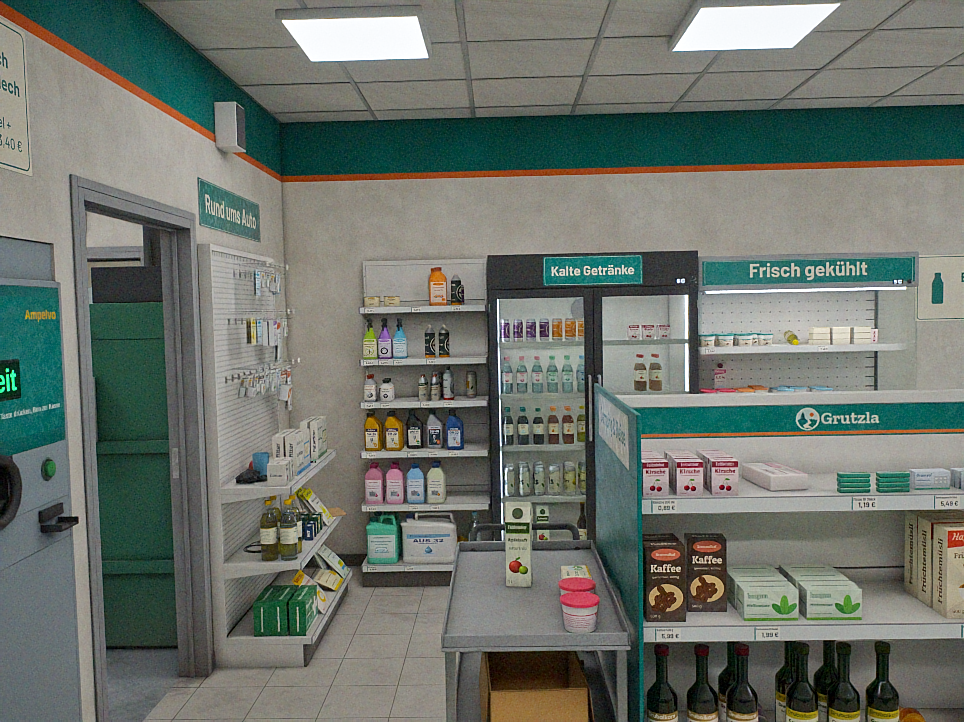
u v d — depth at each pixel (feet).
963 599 6.614
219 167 13.845
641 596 6.306
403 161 17.752
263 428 15.407
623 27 12.222
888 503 6.579
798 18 11.591
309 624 13.329
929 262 17.616
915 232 17.593
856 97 16.621
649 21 11.988
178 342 12.455
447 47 12.965
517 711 6.675
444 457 17.908
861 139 17.505
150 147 11.094
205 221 13.092
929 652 7.586
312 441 15.317
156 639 13.859
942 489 6.770
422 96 15.862
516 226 17.779
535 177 17.709
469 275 17.667
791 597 6.643
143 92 10.905
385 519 17.316
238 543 13.822
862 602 7.029
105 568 13.706
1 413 7.554
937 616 6.680
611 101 16.558
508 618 7.016
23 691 7.814
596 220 17.732
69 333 8.908
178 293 12.430
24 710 7.825
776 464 7.286
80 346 9.076
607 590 7.622
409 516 16.961
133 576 13.805
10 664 7.618
